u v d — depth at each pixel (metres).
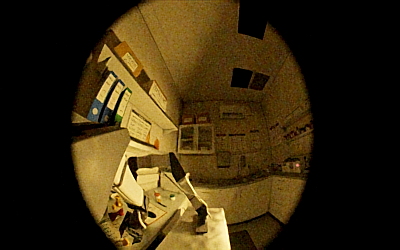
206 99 2.275
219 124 2.019
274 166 1.143
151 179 0.823
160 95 0.788
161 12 0.319
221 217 0.345
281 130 0.972
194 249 0.130
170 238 0.179
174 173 0.334
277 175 0.675
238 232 0.588
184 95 2.158
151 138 0.975
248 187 0.951
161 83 1.174
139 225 0.127
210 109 2.200
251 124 1.786
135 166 0.287
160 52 0.970
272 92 1.132
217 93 1.995
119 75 0.301
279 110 0.987
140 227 0.139
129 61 0.299
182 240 0.178
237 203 0.918
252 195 0.872
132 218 0.127
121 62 0.231
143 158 0.318
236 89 1.724
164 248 0.116
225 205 0.969
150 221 0.274
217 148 1.858
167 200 0.639
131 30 0.273
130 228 0.103
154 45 0.760
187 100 2.360
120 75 0.305
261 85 1.292
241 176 1.507
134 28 0.290
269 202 0.670
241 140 1.753
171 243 0.151
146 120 0.869
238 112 1.776
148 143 0.900
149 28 0.492
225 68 1.261
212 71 1.395
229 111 1.842
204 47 0.928
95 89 0.186
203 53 1.041
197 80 1.665
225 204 0.976
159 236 0.322
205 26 0.571
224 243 0.138
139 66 0.409
